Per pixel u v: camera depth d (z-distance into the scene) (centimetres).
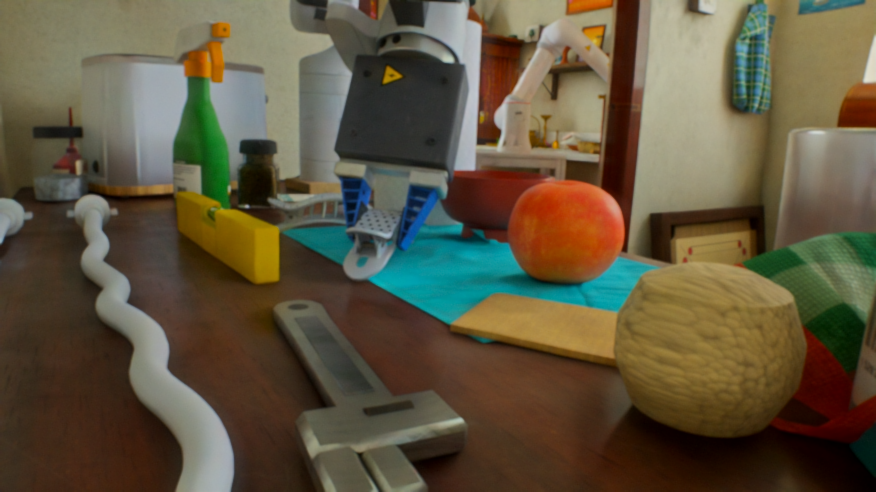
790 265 26.7
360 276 40.7
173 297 35.8
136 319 27.5
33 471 17.3
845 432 18.9
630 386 22.1
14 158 91.3
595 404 23.8
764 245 214.9
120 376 24.4
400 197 65.2
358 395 21.7
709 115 192.1
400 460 17.0
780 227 89.4
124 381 23.9
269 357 27.3
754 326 18.9
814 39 196.8
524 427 21.7
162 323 31.1
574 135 319.8
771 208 216.8
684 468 19.2
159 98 78.2
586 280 40.8
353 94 46.1
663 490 17.9
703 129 191.6
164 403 20.0
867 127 158.6
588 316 33.7
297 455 19.3
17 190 92.4
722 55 190.4
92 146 78.9
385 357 27.8
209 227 47.4
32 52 89.9
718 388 19.0
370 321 32.8
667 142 182.2
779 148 212.0
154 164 78.9
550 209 39.0
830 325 23.9
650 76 172.0
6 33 87.7
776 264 27.4
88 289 36.5
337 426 18.7
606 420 22.5
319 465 16.8
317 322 29.8
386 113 45.2
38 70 90.8
